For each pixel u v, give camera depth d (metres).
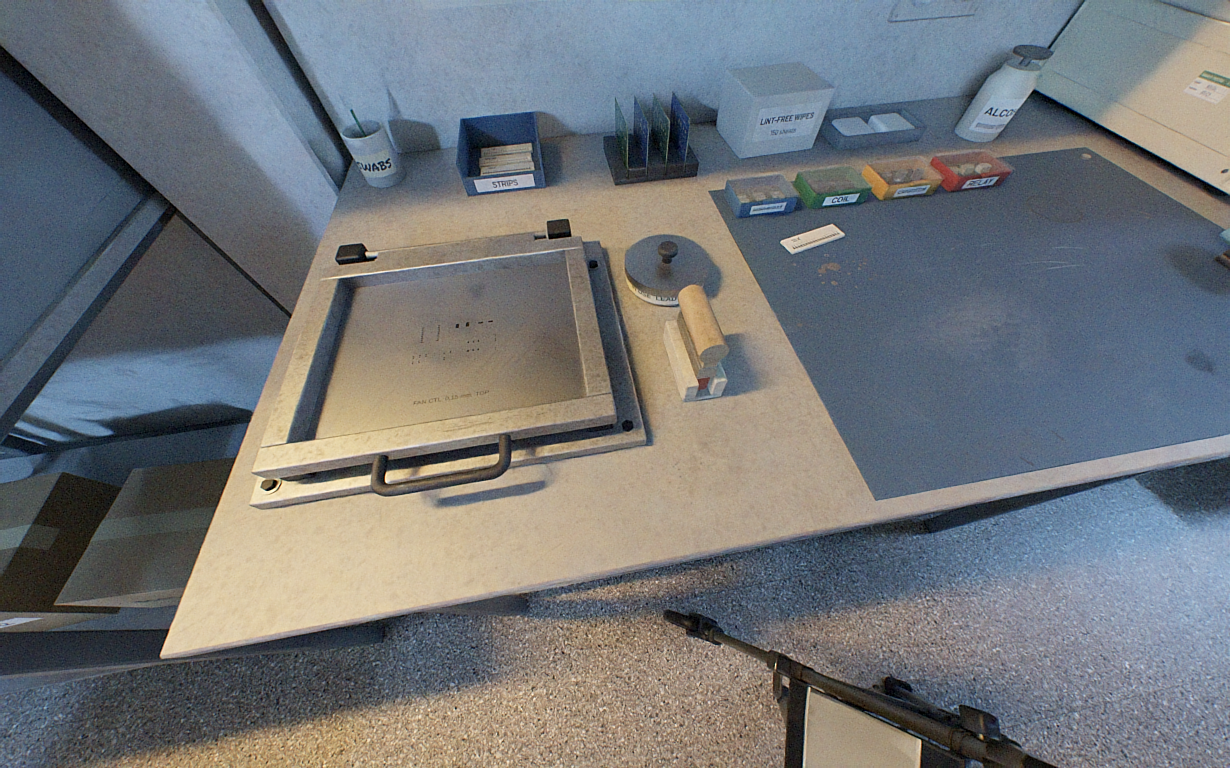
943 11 0.602
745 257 0.483
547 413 0.314
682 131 0.561
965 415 0.358
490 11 0.522
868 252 0.485
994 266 0.467
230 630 0.277
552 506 0.321
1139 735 0.898
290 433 0.310
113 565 0.821
